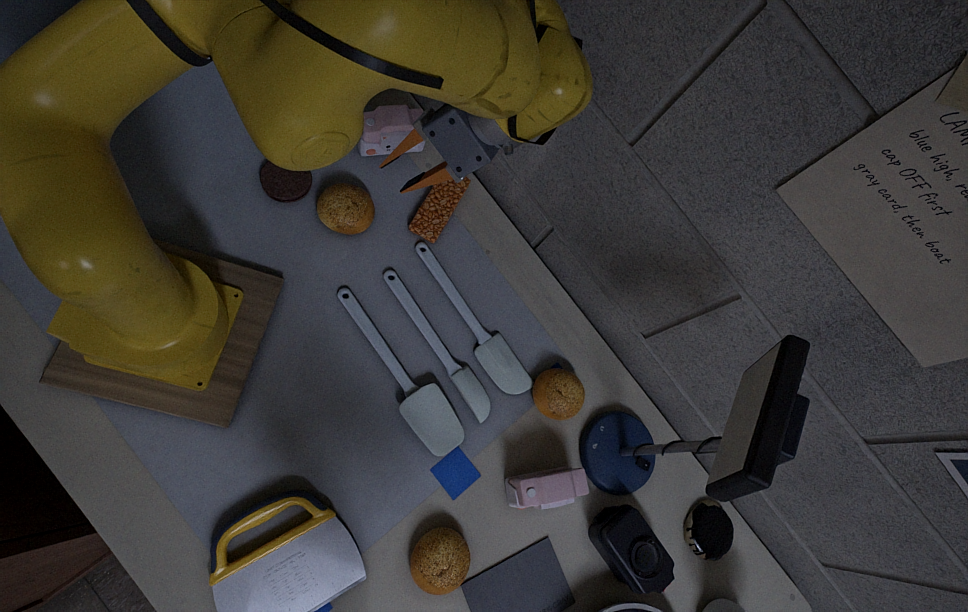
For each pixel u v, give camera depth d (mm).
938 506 548
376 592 634
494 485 708
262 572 597
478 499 697
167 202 675
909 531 595
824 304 512
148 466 598
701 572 763
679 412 802
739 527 800
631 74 527
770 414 436
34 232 367
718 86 467
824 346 539
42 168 374
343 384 684
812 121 426
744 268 559
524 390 748
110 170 409
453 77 358
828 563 744
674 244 615
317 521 620
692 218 573
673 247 619
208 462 616
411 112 753
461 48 343
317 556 617
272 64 322
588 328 812
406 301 729
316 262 714
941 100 357
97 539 822
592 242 727
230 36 338
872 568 676
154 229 665
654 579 686
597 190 660
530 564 692
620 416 771
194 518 598
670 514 772
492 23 363
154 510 590
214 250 679
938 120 364
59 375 584
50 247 366
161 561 580
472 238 792
